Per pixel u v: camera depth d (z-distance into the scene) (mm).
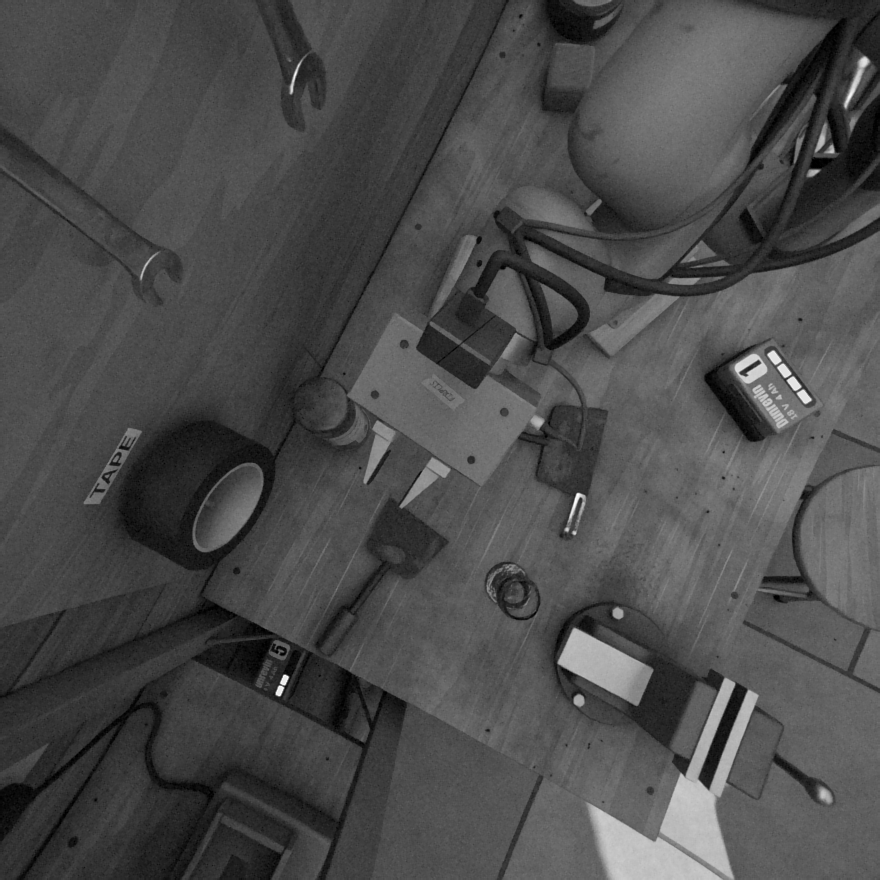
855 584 1092
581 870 1616
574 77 819
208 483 446
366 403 439
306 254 563
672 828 1626
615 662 694
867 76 857
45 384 334
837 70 348
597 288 410
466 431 429
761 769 632
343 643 789
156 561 574
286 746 758
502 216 372
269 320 553
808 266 836
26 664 505
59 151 284
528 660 787
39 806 686
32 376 324
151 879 746
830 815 1633
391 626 791
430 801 1630
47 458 364
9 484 348
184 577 721
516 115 857
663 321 829
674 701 652
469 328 325
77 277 320
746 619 1674
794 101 374
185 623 769
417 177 839
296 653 1093
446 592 795
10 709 480
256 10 364
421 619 791
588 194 846
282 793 745
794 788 1637
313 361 782
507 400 416
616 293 421
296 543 801
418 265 837
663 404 819
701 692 638
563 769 775
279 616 792
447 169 850
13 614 415
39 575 416
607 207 435
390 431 456
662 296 819
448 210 844
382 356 426
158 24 307
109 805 753
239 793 711
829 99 350
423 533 797
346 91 497
